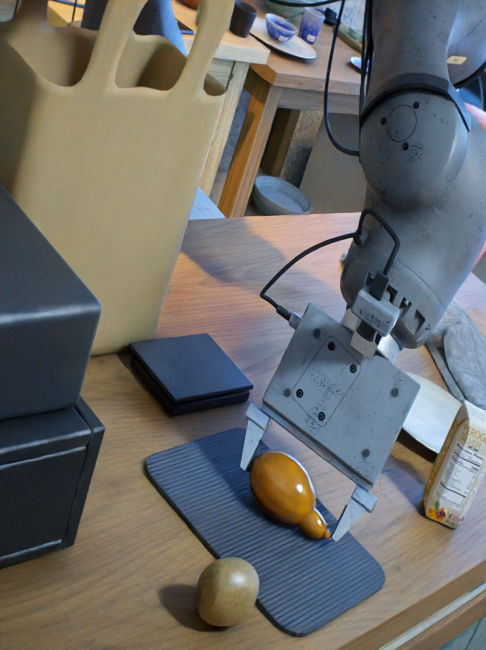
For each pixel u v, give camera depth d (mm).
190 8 2787
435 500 1021
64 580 763
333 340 927
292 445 1039
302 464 1019
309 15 3178
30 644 699
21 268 712
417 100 888
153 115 920
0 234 736
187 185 993
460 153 879
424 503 1042
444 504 1019
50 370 710
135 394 997
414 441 1145
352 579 898
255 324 1209
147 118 916
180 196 994
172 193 986
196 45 907
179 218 1006
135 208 961
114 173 920
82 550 798
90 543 808
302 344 928
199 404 1013
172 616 781
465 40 976
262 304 1256
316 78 2963
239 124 3782
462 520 1031
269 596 837
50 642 709
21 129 833
